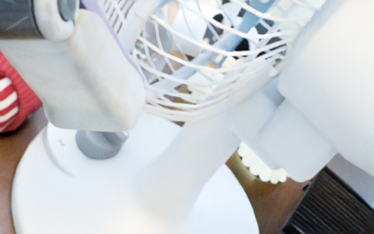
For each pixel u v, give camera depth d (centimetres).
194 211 56.8
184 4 34.9
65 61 13.7
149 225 54.5
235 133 48.7
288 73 40.6
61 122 15.8
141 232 54.2
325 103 39.9
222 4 144.1
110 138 56.4
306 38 39.6
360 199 66.5
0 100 54.1
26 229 52.8
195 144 50.5
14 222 53.9
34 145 56.9
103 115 15.4
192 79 66.9
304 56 39.3
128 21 36.0
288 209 66.8
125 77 15.3
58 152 56.0
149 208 54.5
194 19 127.3
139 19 35.5
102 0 38.9
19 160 57.5
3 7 12.5
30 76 14.4
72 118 15.6
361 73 38.2
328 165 77.0
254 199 65.7
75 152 56.7
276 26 37.1
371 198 76.0
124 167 56.6
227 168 64.2
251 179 64.4
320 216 63.2
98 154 56.5
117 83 15.1
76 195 54.7
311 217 63.0
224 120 48.5
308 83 40.0
